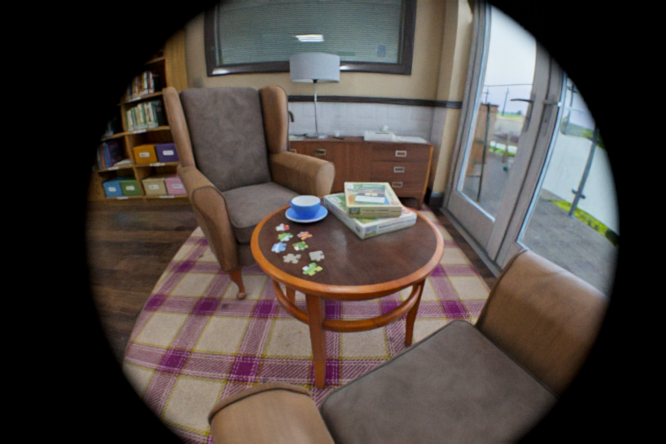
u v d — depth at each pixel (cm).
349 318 110.2
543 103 98.0
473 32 157.9
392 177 208.7
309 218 83.0
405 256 65.8
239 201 117.2
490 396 38.2
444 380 42.2
